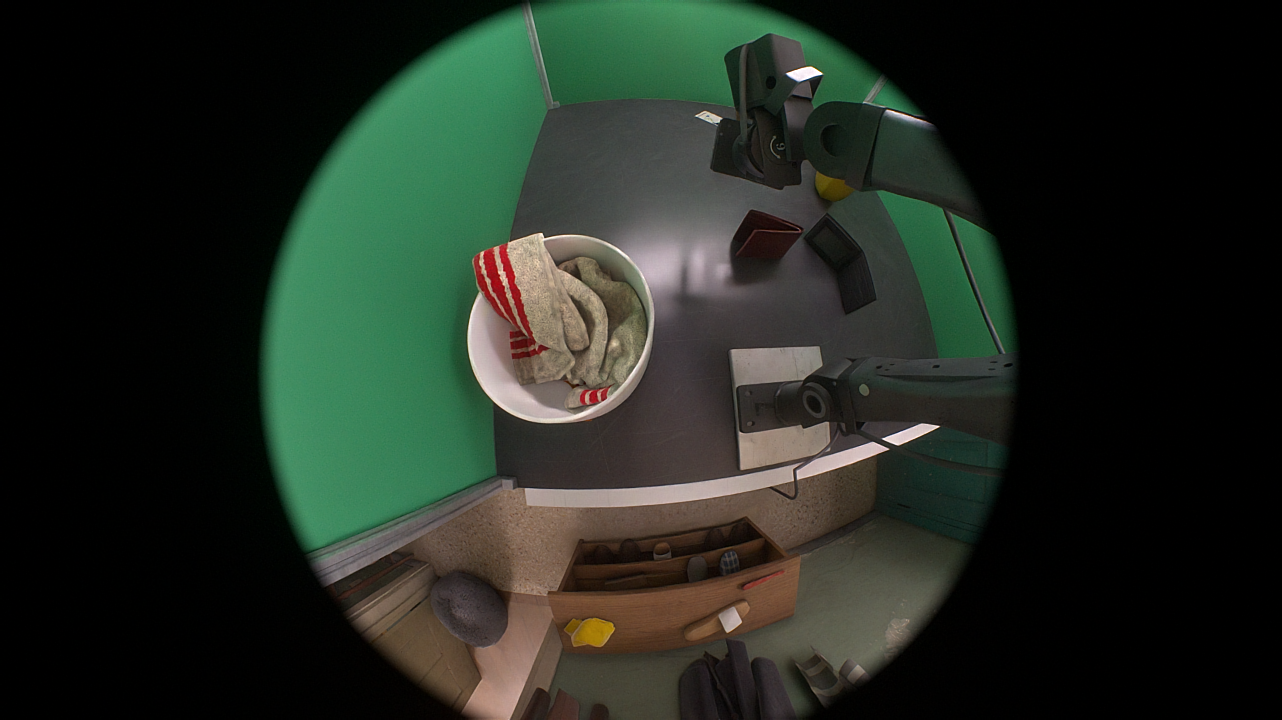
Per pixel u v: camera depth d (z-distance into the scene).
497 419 0.353
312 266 0.074
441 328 0.240
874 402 0.162
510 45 0.213
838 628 0.427
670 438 0.355
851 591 0.562
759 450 0.342
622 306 0.307
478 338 0.231
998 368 0.056
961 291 0.293
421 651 0.523
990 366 0.063
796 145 0.130
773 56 0.081
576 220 0.414
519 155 0.393
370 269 0.130
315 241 0.071
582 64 0.376
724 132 0.206
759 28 0.237
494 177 0.318
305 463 0.068
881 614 0.381
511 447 0.347
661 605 0.586
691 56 0.360
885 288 0.414
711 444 0.354
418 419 0.196
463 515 1.017
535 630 0.907
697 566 0.760
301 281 0.067
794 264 0.410
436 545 0.971
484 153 0.271
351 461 0.108
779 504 1.062
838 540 0.927
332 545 0.068
